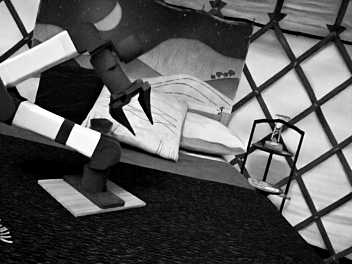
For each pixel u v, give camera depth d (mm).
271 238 801
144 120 1466
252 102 2301
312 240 2240
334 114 2156
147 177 1070
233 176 1407
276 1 2067
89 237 604
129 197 831
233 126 2348
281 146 2030
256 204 1055
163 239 665
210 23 2141
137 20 2112
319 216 2174
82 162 1069
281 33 2178
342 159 2114
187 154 1667
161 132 1470
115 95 708
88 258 534
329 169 2184
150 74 2176
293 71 2216
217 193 1075
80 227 633
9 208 634
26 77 710
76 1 2072
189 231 733
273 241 785
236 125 2344
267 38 2243
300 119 2180
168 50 2146
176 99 1668
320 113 2149
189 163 1492
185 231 728
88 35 702
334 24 2033
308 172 2233
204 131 1715
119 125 1411
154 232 687
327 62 2149
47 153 1076
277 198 2316
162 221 752
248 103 2308
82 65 2143
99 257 545
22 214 624
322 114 2146
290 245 782
